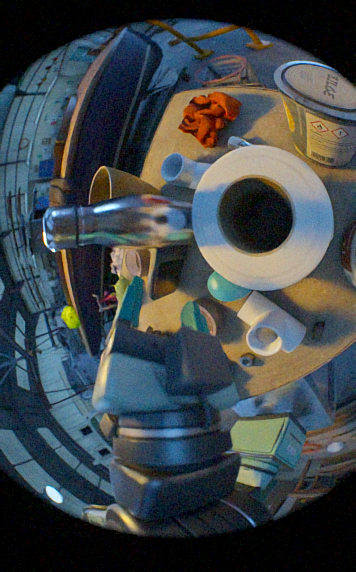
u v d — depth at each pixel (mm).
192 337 77
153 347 83
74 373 4553
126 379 56
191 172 195
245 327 267
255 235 216
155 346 84
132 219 126
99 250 1207
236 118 151
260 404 395
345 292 127
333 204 114
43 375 6030
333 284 141
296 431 195
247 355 264
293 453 126
